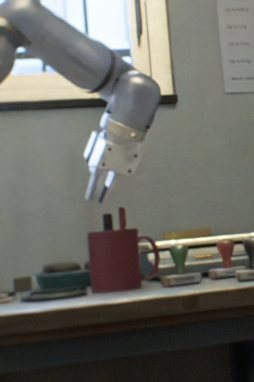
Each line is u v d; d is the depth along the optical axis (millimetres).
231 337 1211
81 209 1847
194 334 1196
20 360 1124
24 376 1772
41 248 1813
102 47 1372
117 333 1165
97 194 1861
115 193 1873
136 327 1153
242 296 1189
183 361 1872
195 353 1882
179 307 1161
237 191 1956
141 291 1280
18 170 1819
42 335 1116
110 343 1161
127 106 1377
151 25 1975
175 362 1867
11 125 1826
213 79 1971
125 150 1406
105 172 1872
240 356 1867
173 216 1905
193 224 1916
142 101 1378
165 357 1862
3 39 1292
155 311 1151
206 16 1985
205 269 1509
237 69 1987
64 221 1834
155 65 1966
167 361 1862
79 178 1854
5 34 1296
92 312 1126
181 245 1327
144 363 1847
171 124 1929
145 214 1887
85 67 1342
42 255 1812
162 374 1855
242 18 2006
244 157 1970
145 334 1176
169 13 1960
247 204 1959
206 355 1889
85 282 1570
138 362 1844
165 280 1312
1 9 1303
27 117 1838
